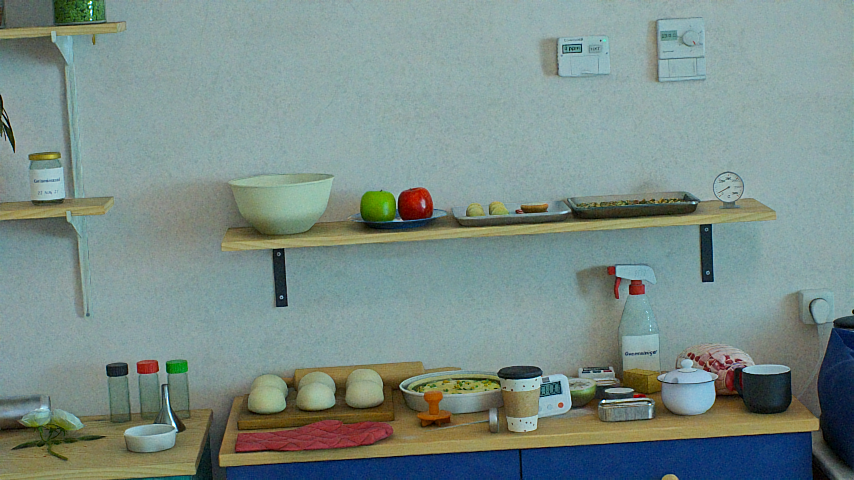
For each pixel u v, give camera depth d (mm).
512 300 4171
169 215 4122
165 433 3805
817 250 4181
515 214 3934
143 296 4142
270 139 4108
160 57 4078
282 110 4101
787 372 3754
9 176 4099
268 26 4078
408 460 3701
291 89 4096
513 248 4157
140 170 4107
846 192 4166
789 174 4157
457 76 4105
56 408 4167
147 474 3707
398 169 4126
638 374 3988
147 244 4128
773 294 4190
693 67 4098
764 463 3726
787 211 4167
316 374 4016
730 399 3898
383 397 3925
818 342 4207
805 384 4172
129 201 4115
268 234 3980
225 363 4167
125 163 4104
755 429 3702
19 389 4159
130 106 4089
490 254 4157
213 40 4077
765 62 4124
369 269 4152
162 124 4096
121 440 3914
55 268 4128
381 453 3683
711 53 4118
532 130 4125
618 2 4097
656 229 4162
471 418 3853
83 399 4167
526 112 4120
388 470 3702
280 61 4088
